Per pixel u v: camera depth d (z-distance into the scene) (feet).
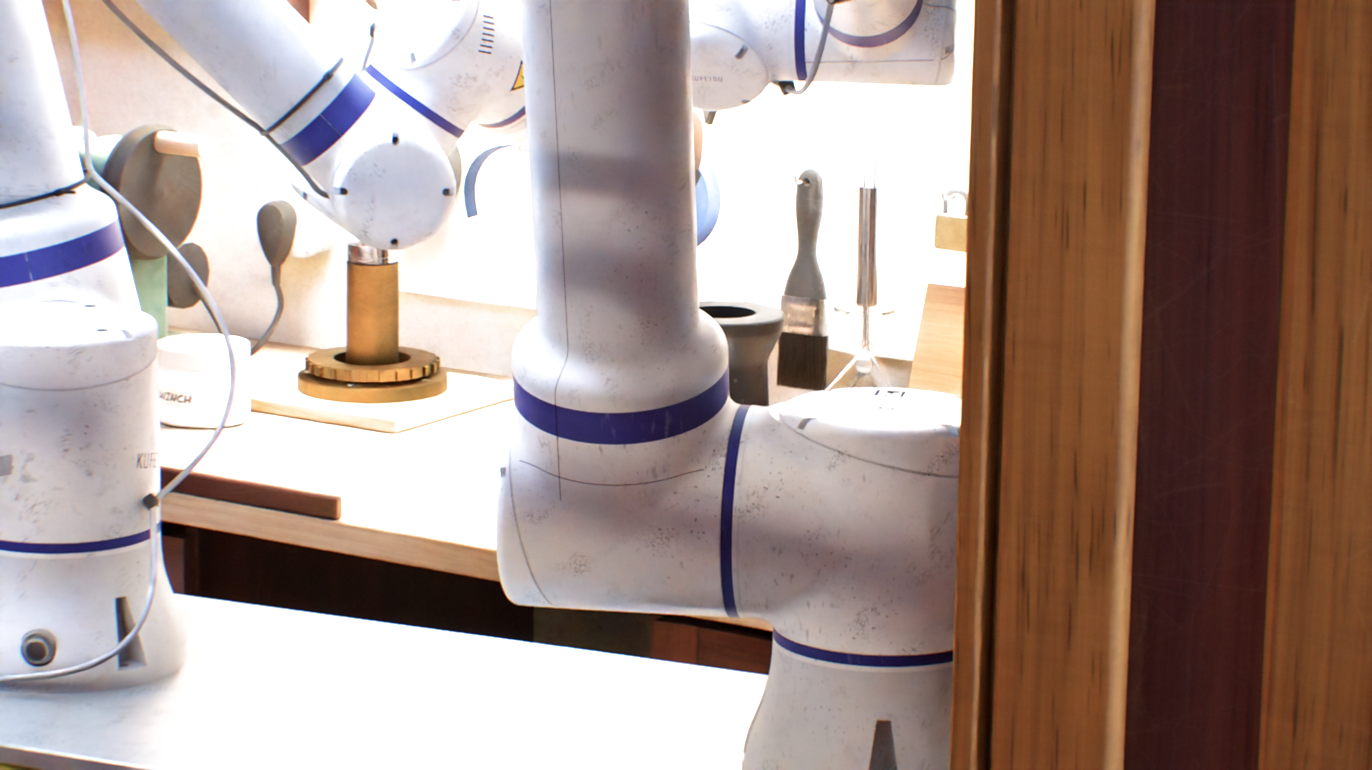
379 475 12.061
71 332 9.982
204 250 14.200
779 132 12.764
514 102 10.791
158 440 10.219
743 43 10.025
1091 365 4.016
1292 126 3.888
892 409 9.238
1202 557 4.026
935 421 9.120
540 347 9.092
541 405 9.064
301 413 12.829
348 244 12.976
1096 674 4.074
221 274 14.177
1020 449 4.077
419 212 10.204
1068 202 3.998
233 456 12.281
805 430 9.101
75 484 9.994
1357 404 3.891
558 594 9.288
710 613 9.299
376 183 10.168
